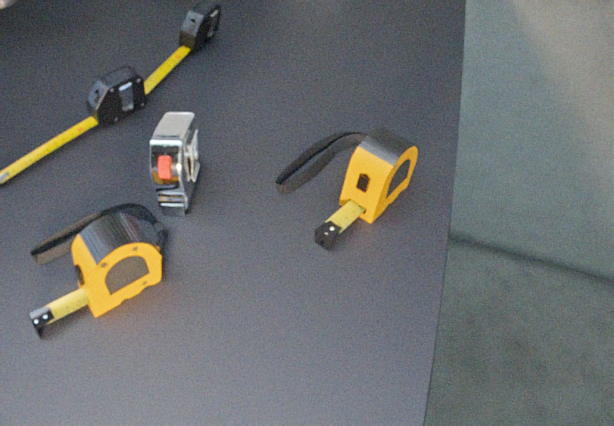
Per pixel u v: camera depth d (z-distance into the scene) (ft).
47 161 1.621
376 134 1.455
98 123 1.666
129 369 1.284
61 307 1.321
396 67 1.954
